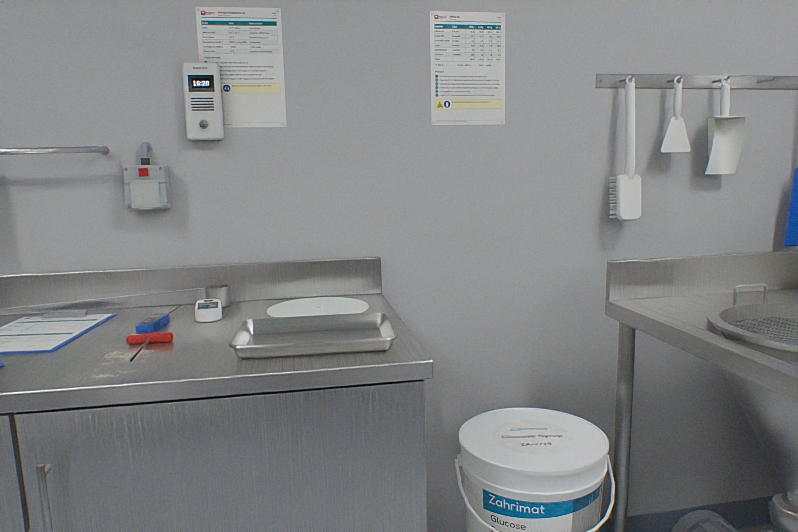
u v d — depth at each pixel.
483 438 1.359
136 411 1.015
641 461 1.953
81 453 1.010
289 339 1.230
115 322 1.411
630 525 1.980
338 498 1.103
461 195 1.712
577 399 1.877
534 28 1.675
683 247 1.861
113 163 1.539
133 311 1.521
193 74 1.512
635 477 1.959
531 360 1.829
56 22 1.467
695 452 1.985
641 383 1.908
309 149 1.619
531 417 1.466
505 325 1.796
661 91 1.769
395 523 1.131
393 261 1.707
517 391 1.837
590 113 1.742
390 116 1.643
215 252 1.618
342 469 1.096
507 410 1.512
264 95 1.577
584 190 1.775
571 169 1.758
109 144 1.530
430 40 1.630
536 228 1.767
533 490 1.218
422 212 1.700
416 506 1.133
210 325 1.364
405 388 1.093
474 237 1.738
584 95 1.730
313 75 1.592
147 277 1.558
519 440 1.344
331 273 1.641
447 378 1.790
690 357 1.925
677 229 1.847
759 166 1.864
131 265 1.585
